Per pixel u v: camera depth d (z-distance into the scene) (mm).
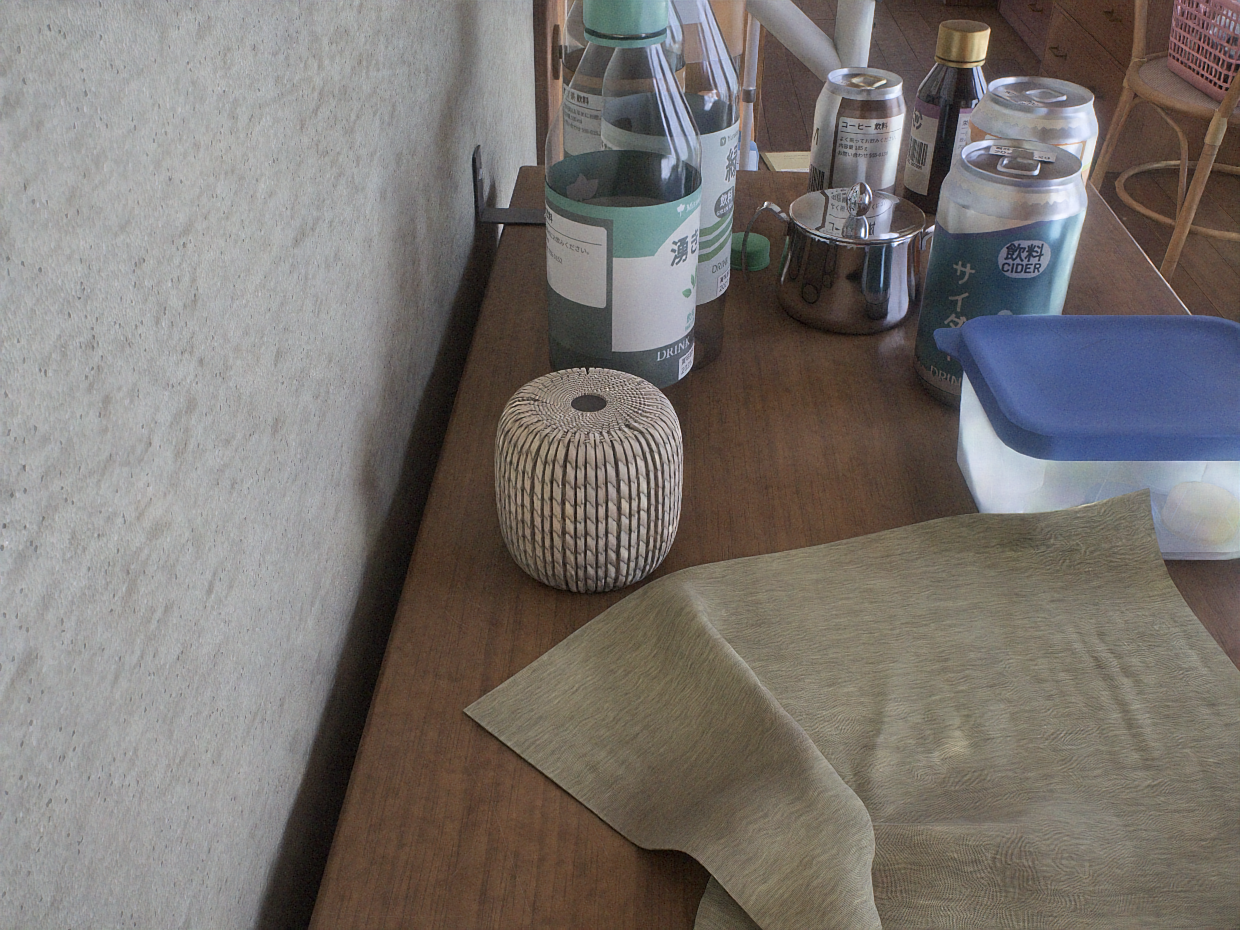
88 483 276
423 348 683
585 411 519
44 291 254
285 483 428
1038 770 456
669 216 548
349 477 521
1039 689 491
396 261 604
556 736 468
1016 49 4523
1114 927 401
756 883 393
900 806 442
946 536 559
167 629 325
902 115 782
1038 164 613
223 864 375
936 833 412
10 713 245
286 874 443
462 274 818
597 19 516
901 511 592
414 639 514
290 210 425
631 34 515
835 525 582
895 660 504
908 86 4144
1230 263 2998
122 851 300
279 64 407
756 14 1088
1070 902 408
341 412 504
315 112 452
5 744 243
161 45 310
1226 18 2670
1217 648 512
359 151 522
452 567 554
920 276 747
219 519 362
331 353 485
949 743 467
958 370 650
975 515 552
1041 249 605
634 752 462
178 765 336
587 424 508
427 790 447
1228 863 422
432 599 535
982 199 602
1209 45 2752
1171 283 2903
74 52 264
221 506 364
